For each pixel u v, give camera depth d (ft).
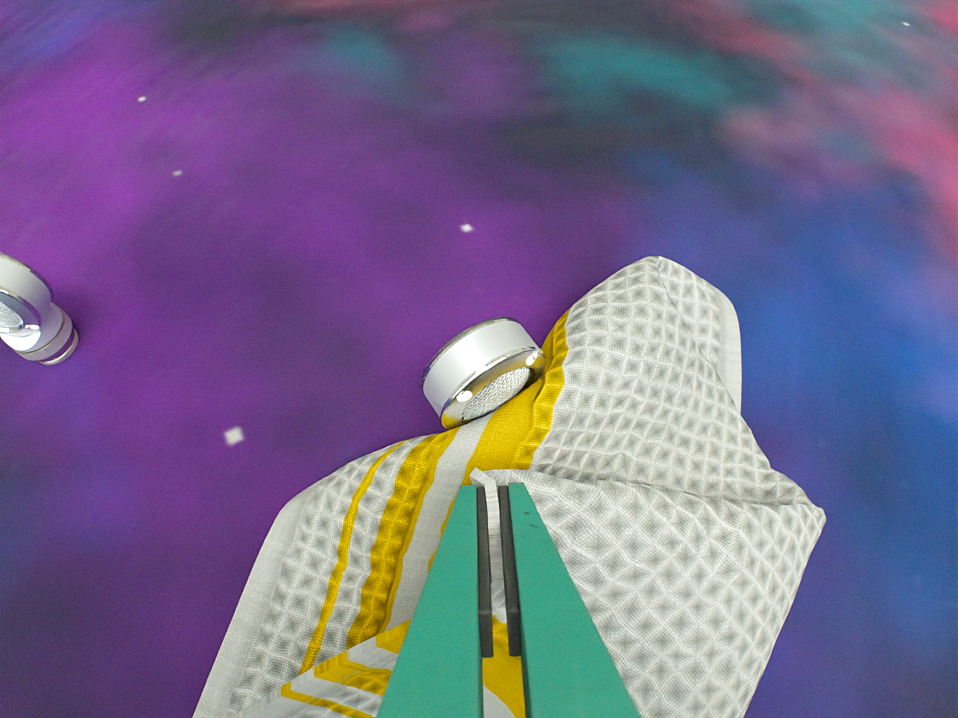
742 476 0.604
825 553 0.583
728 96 0.964
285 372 0.694
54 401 0.674
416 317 0.733
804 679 0.523
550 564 0.293
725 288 0.755
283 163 0.877
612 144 0.896
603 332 0.565
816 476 0.625
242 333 0.722
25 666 0.525
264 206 0.832
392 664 0.396
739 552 0.449
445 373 0.503
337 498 0.557
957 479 0.620
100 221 0.823
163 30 1.087
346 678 0.393
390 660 0.389
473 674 0.230
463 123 0.921
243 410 0.669
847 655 0.532
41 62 1.050
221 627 0.550
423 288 0.755
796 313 0.735
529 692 0.225
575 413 0.534
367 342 0.715
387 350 0.709
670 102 0.952
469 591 0.278
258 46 1.044
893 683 0.516
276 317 0.734
